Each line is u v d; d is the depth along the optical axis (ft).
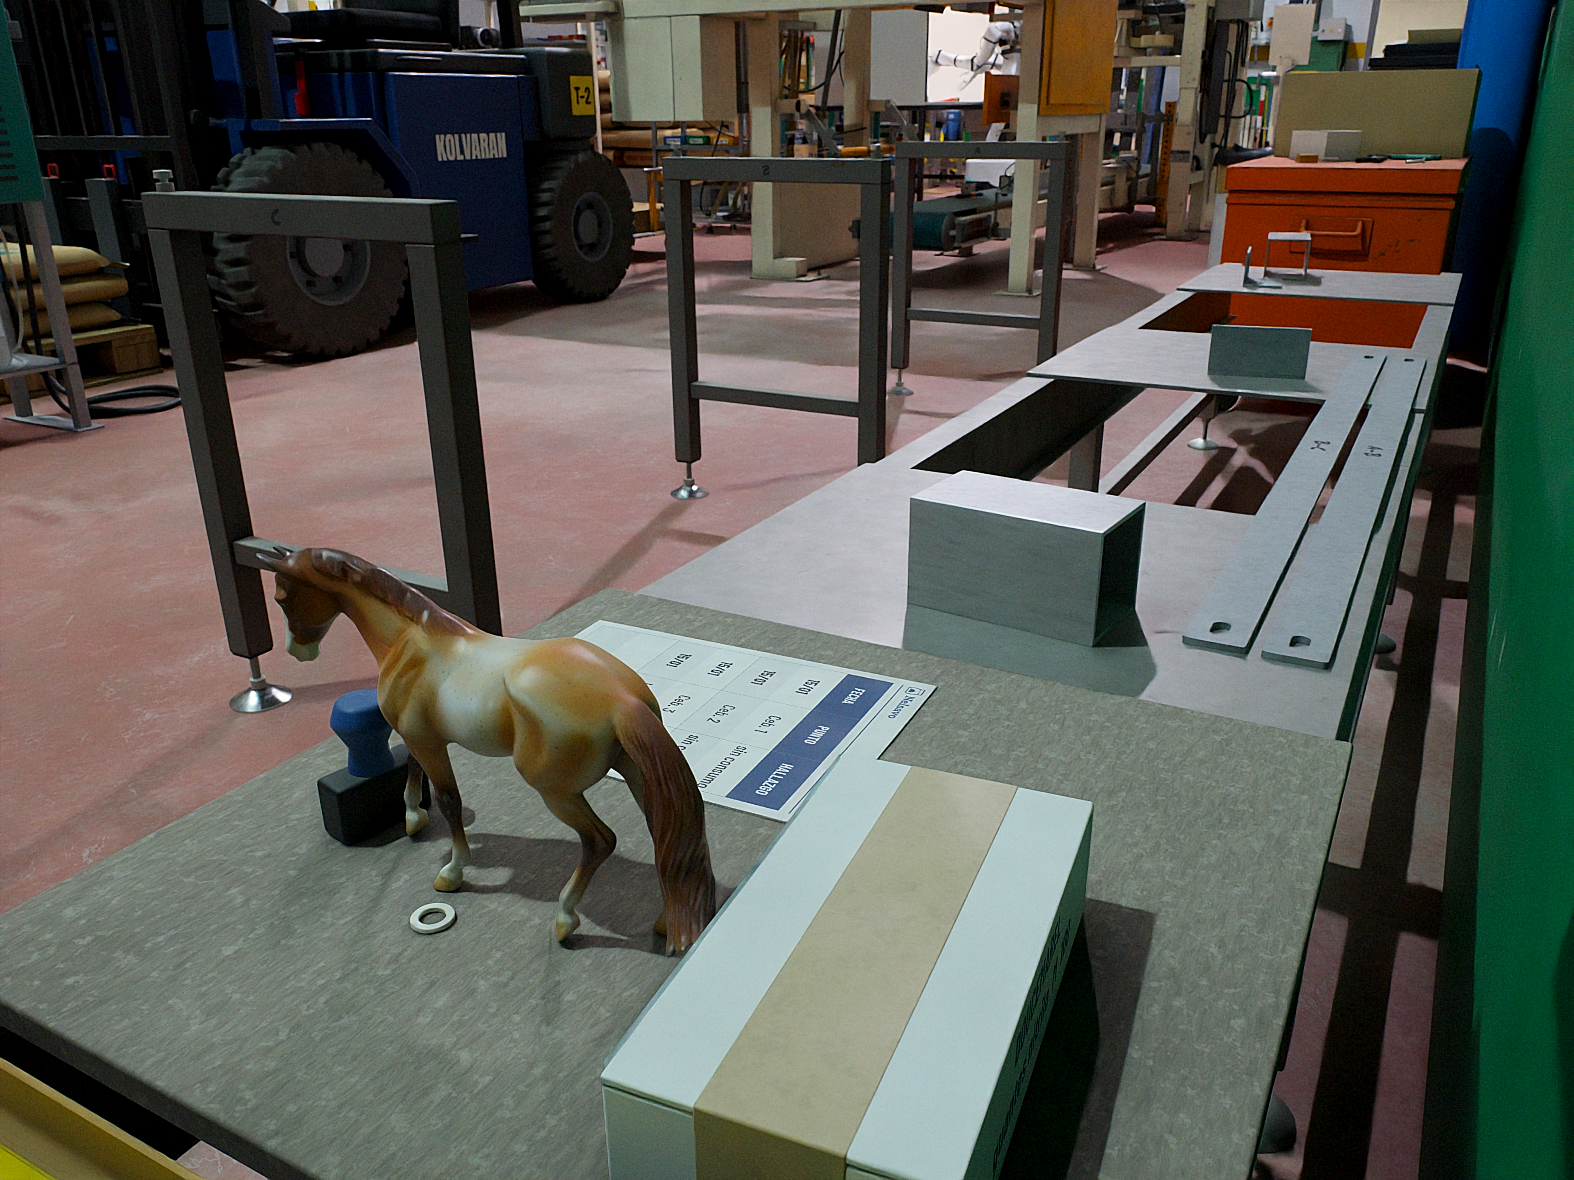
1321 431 4.251
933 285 17.606
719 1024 1.249
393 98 13.155
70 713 5.281
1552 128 7.085
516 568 6.898
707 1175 1.171
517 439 9.603
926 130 38.600
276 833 1.915
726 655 2.510
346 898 1.755
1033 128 15.809
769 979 1.313
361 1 15.216
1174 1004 1.531
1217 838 1.876
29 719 5.232
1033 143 9.655
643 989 1.567
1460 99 10.067
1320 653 2.540
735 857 1.841
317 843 1.888
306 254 12.376
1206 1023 1.499
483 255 14.726
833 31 19.397
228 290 11.924
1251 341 5.131
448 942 1.660
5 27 8.972
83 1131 1.307
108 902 1.752
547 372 12.043
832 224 19.745
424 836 1.903
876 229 6.863
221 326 12.611
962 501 2.729
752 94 17.558
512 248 15.147
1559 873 1.720
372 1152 1.326
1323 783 2.024
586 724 1.487
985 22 30.803
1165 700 2.383
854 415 7.337
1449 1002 2.996
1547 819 1.938
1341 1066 3.275
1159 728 2.208
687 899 1.476
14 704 5.367
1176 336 6.104
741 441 9.476
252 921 1.707
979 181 28.376
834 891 1.457
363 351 13.198
